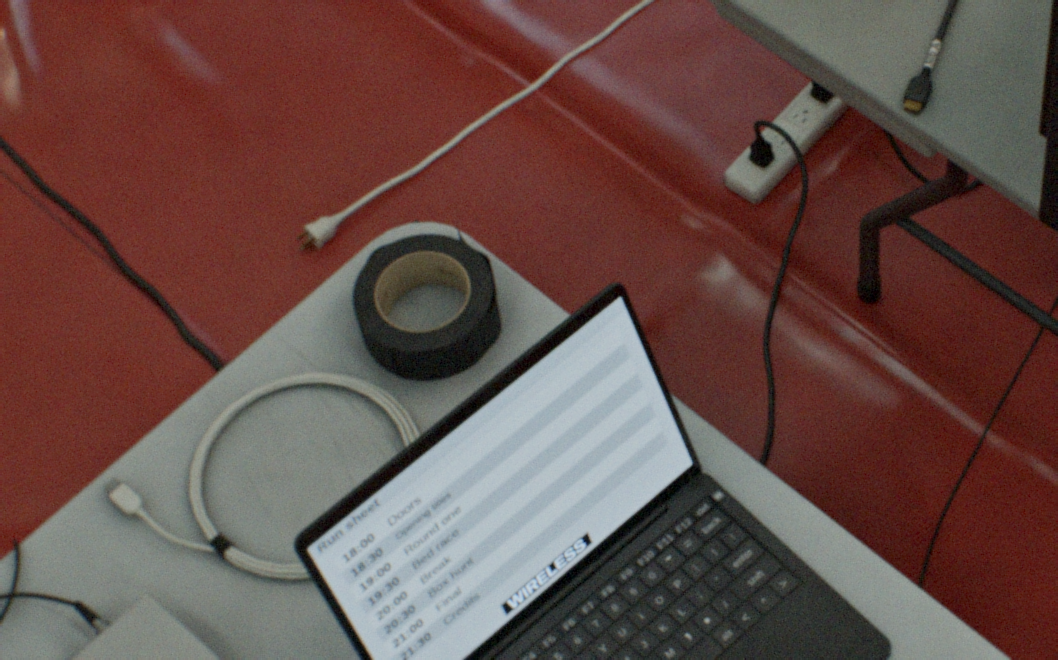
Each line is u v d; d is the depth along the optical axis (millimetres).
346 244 3043
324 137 3130
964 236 3028
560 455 1903
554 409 1880
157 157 3119
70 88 3180
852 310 2976
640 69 3175
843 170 3084
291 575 1978
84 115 3157
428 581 1863
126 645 1902
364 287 2072
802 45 2258
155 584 1985
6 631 1966
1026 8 2273
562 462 1908
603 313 1875
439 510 1843
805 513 2005
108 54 3208
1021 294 2982
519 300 2119
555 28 3213
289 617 1967
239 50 3206
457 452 1833
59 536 2010
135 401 2932
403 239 2097
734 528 1987
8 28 3235
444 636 1896
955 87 2227
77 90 3178
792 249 3024
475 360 2081
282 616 1967
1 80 3190
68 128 3147
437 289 2127
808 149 3097
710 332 2964
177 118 3151
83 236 3059
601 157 3103
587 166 3097
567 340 1862
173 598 1978
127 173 3108
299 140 3128
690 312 2980
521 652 1935
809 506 2008
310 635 1958
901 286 2992
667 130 3123
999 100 2219
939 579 2786
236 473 2036
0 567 1996
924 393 2913
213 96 3168
